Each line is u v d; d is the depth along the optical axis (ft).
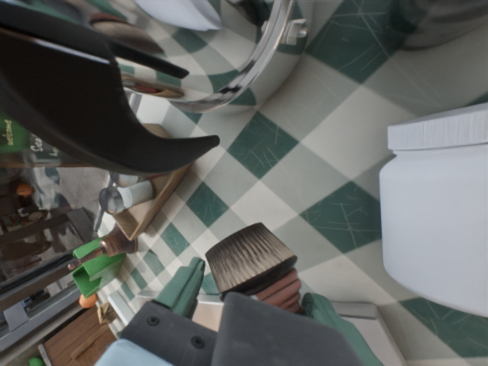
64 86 0.170
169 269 1.063
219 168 0.674
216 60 0.278
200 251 0.860
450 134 0.256
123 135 0.215
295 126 0.494
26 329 4.917
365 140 0.420
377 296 0.489
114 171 0.241
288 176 0.539
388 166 0.342
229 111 0.486
